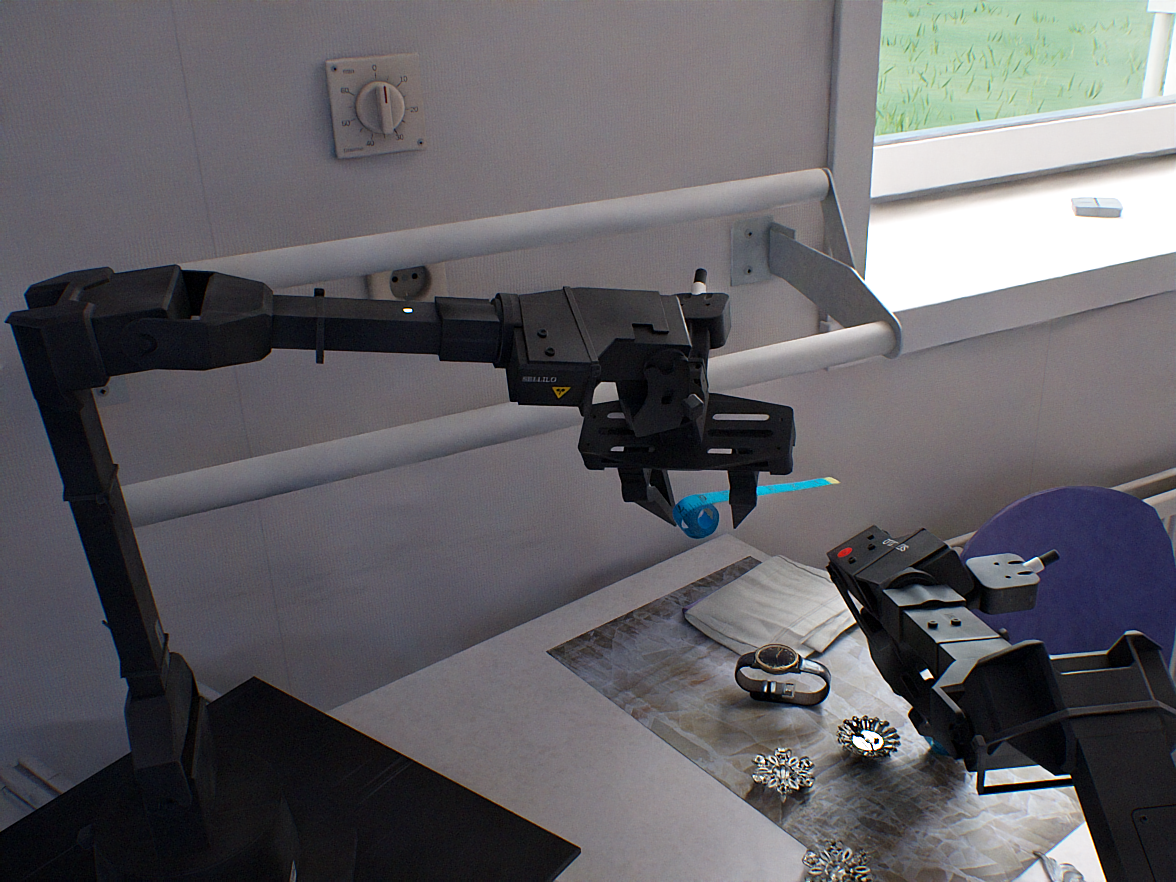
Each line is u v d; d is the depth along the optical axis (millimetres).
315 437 1095
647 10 1090
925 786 964
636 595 1248
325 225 1027
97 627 1066
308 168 1003
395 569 1185
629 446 828
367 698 1101
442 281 1075
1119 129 1910
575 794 972
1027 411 1528
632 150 1135
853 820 932
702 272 881
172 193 961
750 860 898
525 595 1271
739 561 1303
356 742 986
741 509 861
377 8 981
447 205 1071
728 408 826
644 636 1176
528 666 1138
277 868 795
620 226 1041
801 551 1435
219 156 967
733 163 1192
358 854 868
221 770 835
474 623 1254
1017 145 1824
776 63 1172
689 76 1134
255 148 978
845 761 996
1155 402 1642
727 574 1279
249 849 772
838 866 881
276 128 980
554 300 714
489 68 1043
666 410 757
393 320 678
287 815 823
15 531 1003
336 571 1156
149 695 737
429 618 1225
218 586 1105
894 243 1592
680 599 1236
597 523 1279
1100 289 1477
